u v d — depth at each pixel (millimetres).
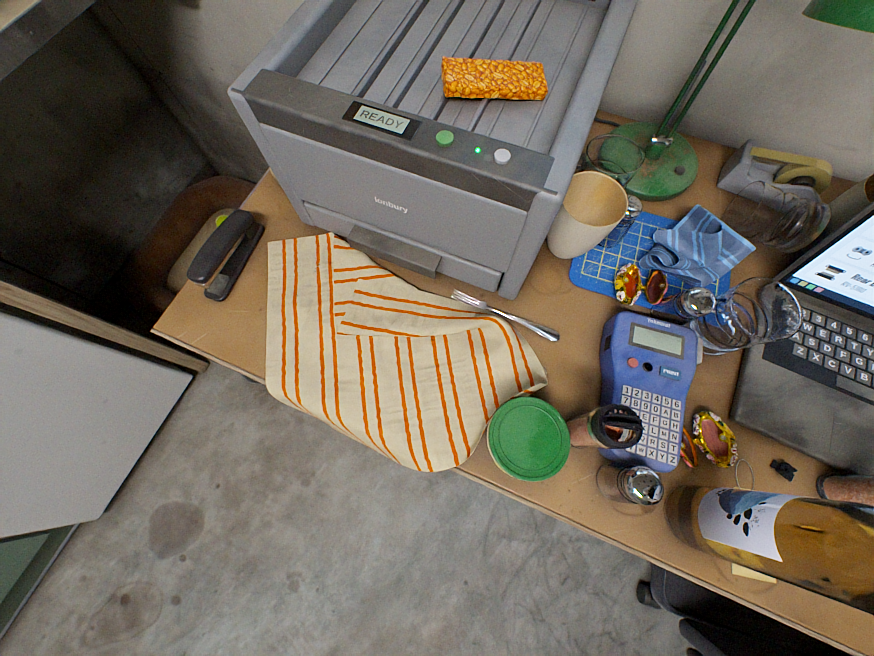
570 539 1071
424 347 505
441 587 1033
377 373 496
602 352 487
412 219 436
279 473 1145
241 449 1172
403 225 457
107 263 1272
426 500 1112
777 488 441
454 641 989
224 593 1035
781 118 572
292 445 1174
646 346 457
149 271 1259
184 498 1123
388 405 480
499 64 385
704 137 643
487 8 455
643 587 996
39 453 838
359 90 392
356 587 1036
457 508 1103
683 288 533
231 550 1072
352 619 1010
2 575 883
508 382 487
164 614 1020
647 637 987
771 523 292
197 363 1214
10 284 681
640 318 471
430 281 546
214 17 842
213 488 1132
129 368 975
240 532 1089
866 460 435
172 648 992
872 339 488
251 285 547
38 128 978
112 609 1025
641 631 992
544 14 449
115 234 1261
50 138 1008
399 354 505
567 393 484
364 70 415
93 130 1093
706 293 440
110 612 1023
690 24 517
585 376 492
